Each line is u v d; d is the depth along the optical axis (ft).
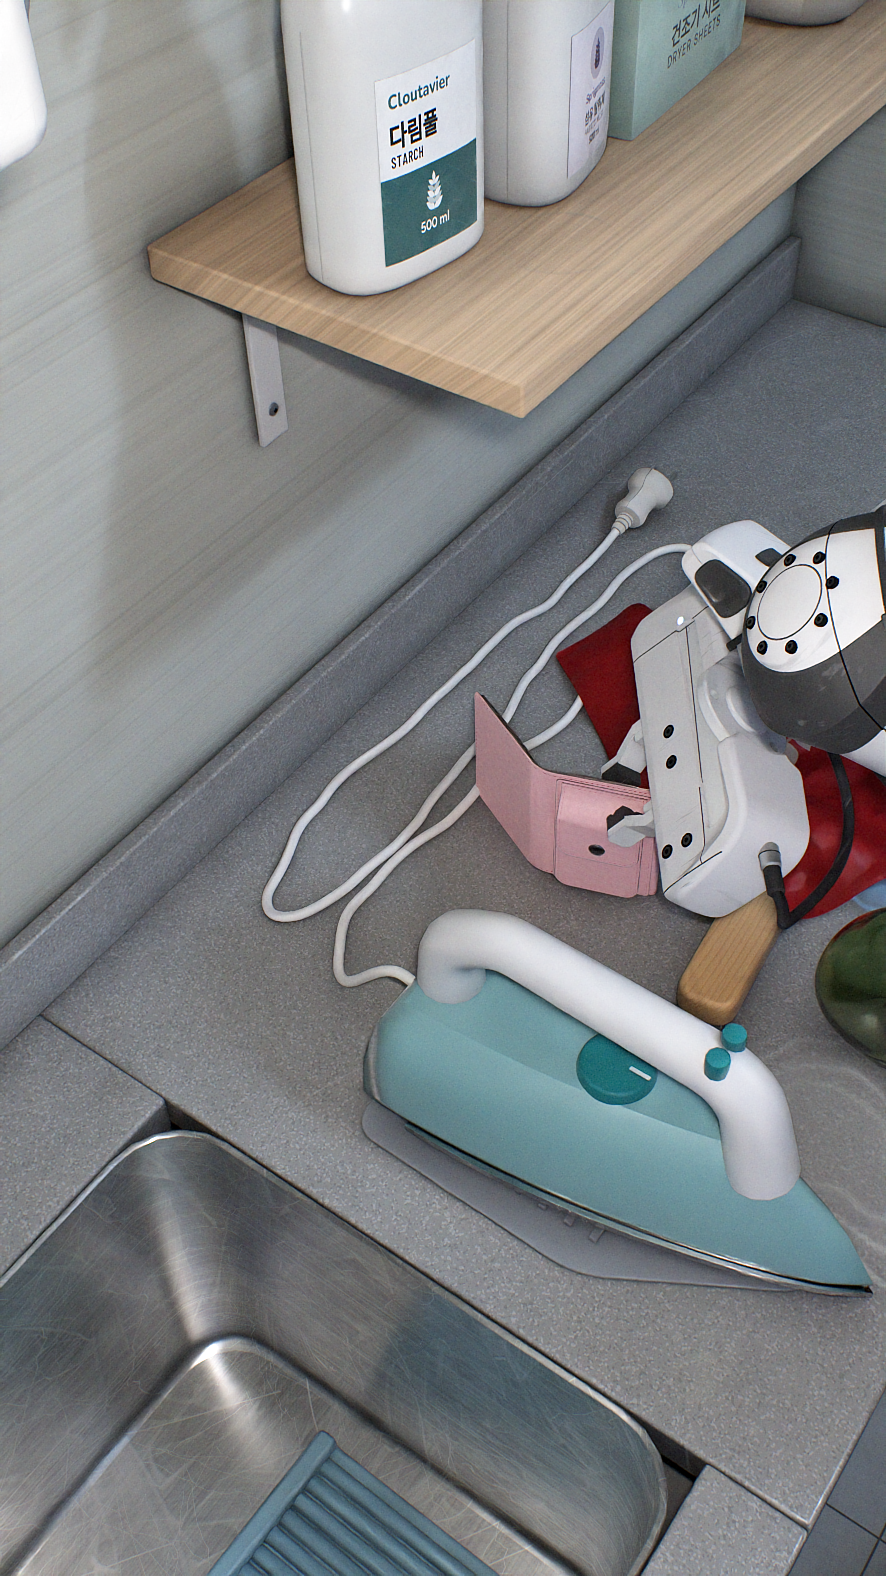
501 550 3.868
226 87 2.482
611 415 4.068
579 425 4.042
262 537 3.080
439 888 3.244
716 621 2.889
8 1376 2.808
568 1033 2.671
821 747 2.221
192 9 2.354
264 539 3.089
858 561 2.104
